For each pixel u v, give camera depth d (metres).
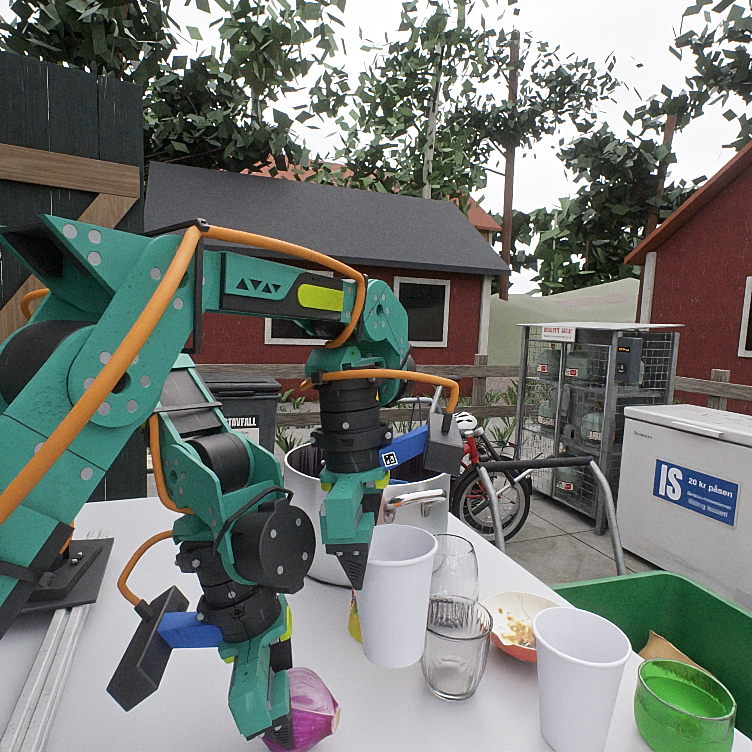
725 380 3.795
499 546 1.381
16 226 0.233
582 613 0.520
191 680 0.548
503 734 0.492
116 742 0.466
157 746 0.463
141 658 0.389
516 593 0.673
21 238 0.243
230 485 0.438
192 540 0.425
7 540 0.204
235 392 2.528
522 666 0.591
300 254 0.327
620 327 3.011
